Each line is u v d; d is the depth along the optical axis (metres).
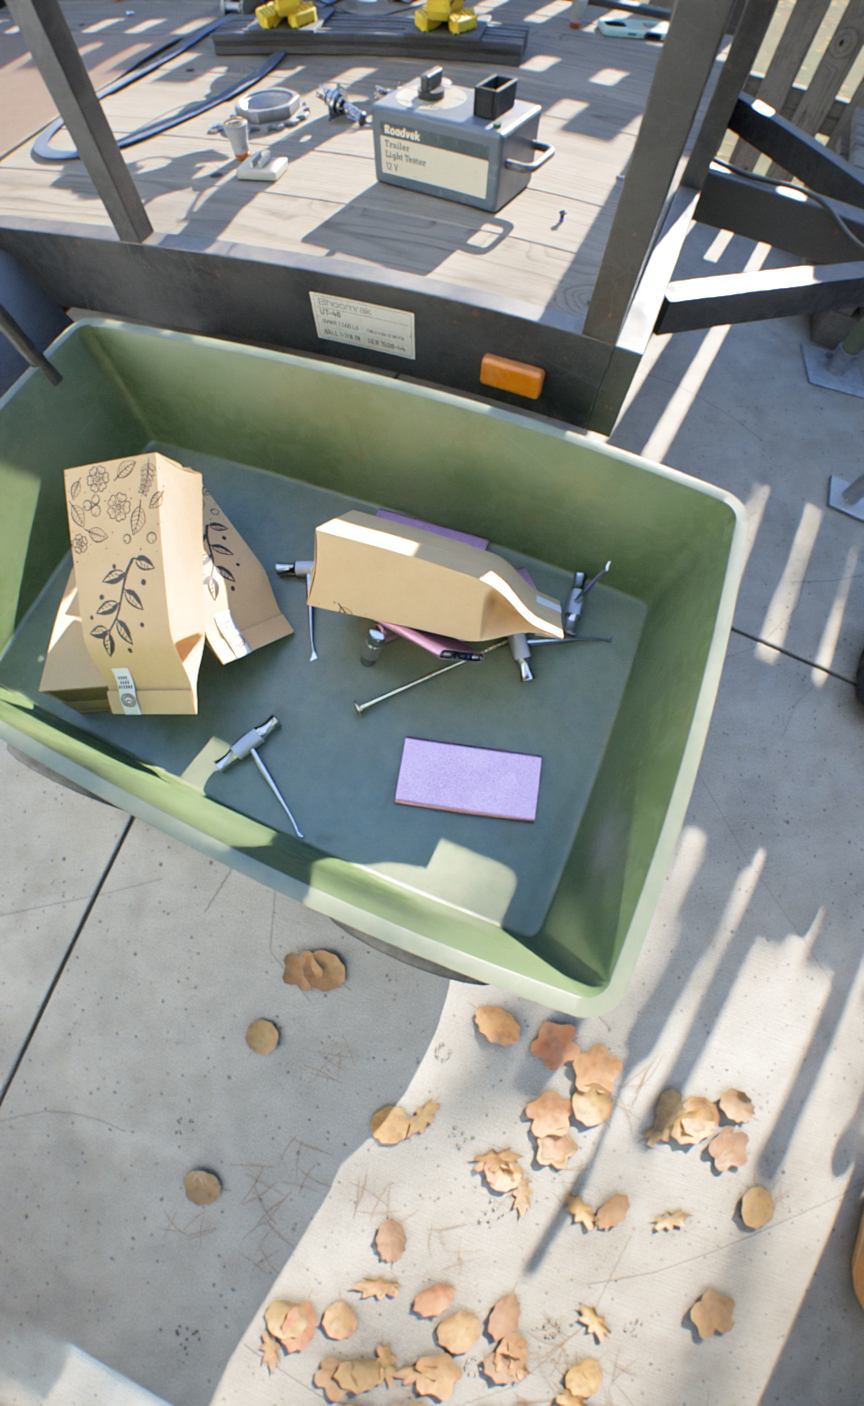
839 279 0.567
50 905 0.771
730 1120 0.673
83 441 0.603
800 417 1.086
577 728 0.579
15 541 0.570
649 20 0.785
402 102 0.472
